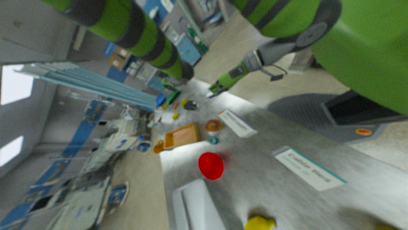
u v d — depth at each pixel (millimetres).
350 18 139
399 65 99
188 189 359
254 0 110
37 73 988
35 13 1232
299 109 678
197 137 408
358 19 133
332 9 112
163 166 525
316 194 180
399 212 132
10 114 1776
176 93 803
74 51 1959
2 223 2070
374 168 156
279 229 190
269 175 234
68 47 1881
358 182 160
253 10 120
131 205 1905
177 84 295
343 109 471
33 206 2255
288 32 134
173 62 173
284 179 215
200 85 656
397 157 506
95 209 1960
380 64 110
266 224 194
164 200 1410
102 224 2354
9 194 2371
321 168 143
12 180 2547
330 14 114
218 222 256
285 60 1148
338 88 758
